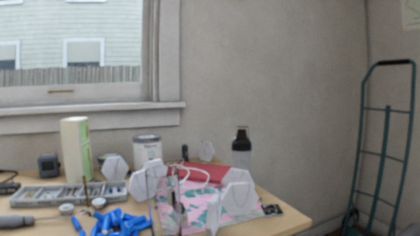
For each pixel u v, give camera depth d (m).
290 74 1.195
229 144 1.099
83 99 0.884
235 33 1.045
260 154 1.176
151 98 0.965
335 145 1.412
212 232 0.394
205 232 0.432
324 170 1.397
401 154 1.268
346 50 1.366
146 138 0.762
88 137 0.681
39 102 0.810
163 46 0.911
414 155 1.179
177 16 0.916
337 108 1.379
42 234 0.369
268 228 0.440
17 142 0.739
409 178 1.206
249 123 1.128
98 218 0.423
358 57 1.427
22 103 0.780
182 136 1.006
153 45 0.925
